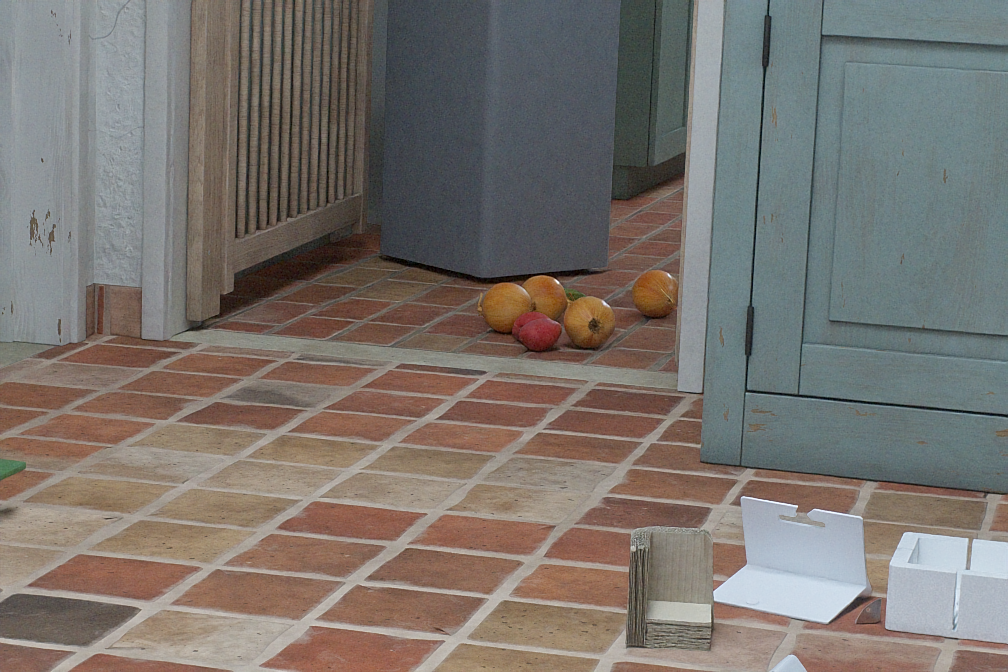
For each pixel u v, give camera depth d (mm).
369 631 2713
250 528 3110
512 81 4947
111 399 3807
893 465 3474
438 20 5029
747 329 3490
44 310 4199
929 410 3447
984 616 2754
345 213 5150
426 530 3130
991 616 2752
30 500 3195
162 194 4231
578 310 4335
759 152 3454
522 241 5036
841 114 3418
